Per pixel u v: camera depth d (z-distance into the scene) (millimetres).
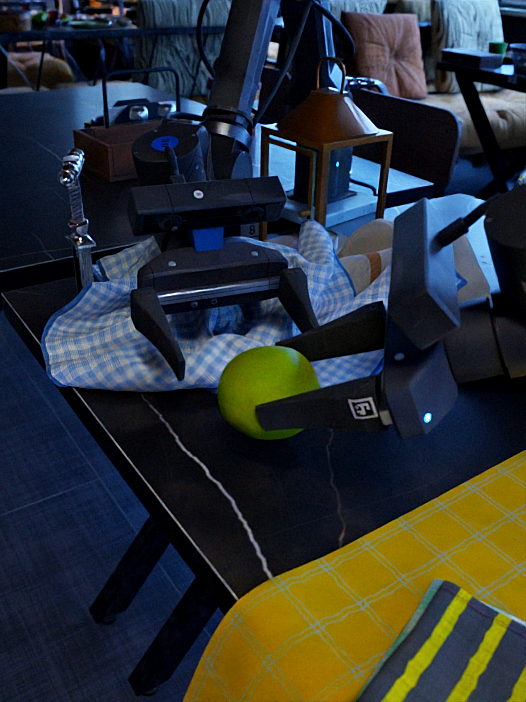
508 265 356
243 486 490
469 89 2603
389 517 466
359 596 405
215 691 392
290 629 380
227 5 3057
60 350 631
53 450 1684
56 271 848
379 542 445
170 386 575
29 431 1747
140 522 1478
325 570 422
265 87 1806
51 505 1516
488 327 396
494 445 538
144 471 502
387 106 1464
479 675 352
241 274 561
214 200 529
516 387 612
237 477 499
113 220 968
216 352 584
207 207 526
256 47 662
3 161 1231
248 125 698
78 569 1360
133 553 1225
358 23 3118
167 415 563
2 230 925
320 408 417
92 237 909
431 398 391
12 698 1115
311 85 901
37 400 1869
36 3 4589
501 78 2430
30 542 1418
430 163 1393
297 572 417
